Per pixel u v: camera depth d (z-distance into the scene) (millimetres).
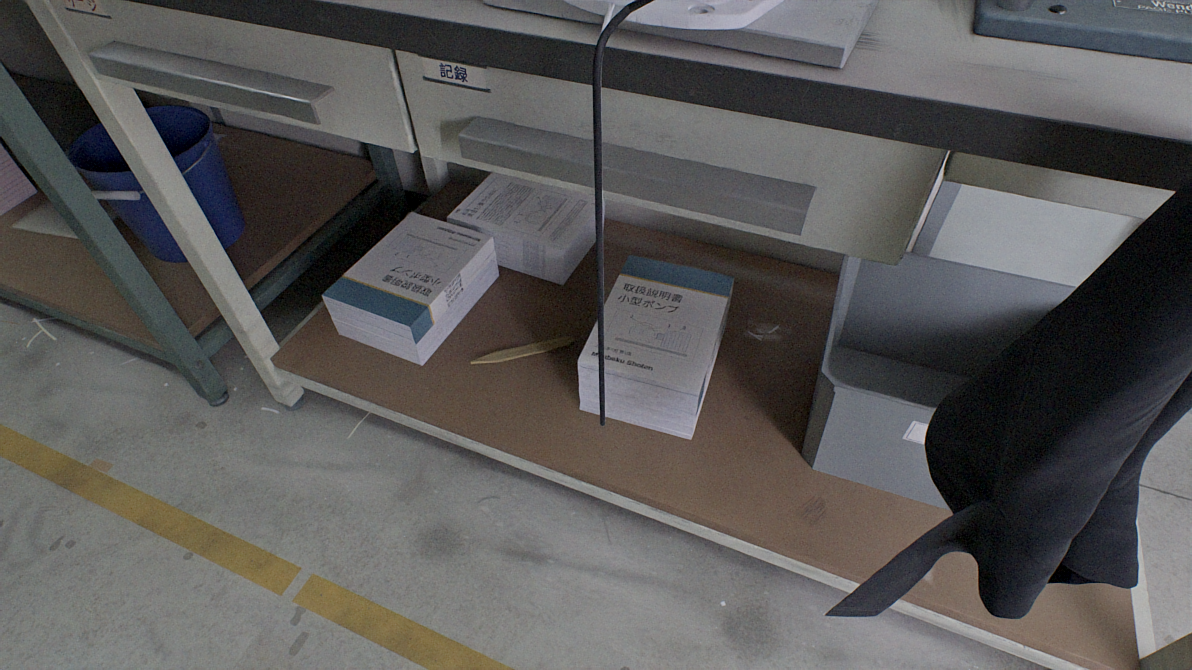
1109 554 459
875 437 887
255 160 1637
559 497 1154
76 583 1067
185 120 1359
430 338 1155
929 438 561
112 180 1192
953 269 994
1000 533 485
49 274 1354
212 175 1300
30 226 1457
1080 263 1133
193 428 1274
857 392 828
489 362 1161
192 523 1135
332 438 1250
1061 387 406
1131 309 356
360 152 1679
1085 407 390
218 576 1070
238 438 1255
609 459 1021
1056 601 858
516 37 473
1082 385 389
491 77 555
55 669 977
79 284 1331
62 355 1413
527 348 1177
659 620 1007
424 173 1528
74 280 1339
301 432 1262
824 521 942
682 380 966
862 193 492
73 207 949
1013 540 477
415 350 1130
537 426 1066
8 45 1982
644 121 525
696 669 958
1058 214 1091
